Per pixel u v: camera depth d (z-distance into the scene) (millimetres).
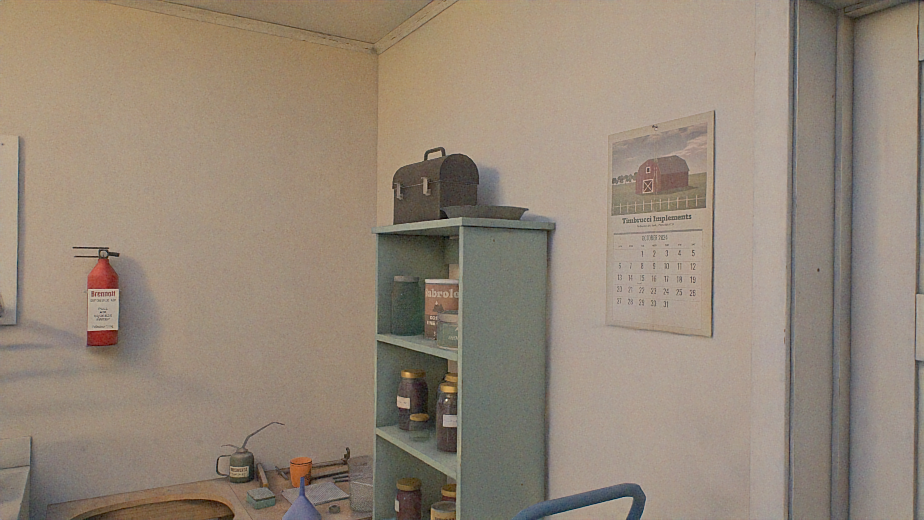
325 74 2466
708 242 1208
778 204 1077
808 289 1087
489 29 1879
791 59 1069
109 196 2091
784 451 1065
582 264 1521
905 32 1065
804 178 1080
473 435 1492
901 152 1069
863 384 1117
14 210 1947
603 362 1456
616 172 1419
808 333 1088
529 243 1574
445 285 1747
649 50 1348
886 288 1086
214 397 2263
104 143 2083
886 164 1088
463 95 2003
